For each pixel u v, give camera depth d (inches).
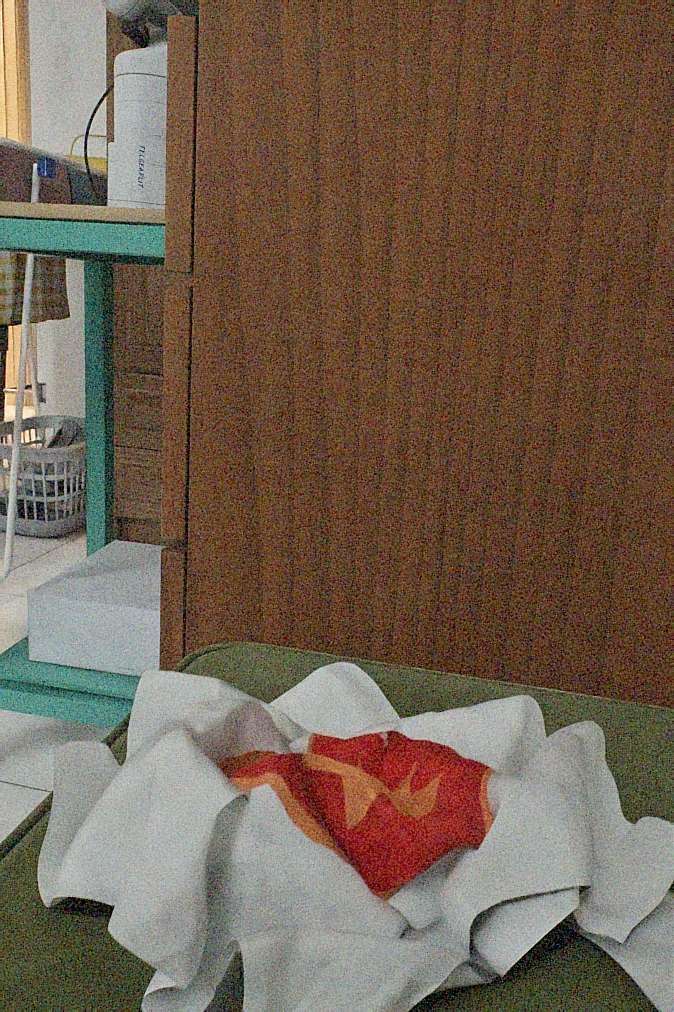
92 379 52.31
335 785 10.91
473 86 17.10
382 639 20.41
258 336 19.38
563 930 10.98
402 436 19.13
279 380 19.50
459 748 12.99
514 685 18.18
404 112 17.52
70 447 83.01
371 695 16.05
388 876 10.29
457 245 17.89
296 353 19.26
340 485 19.75
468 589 19.60
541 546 18.96
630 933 10.65
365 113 17.71
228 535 20.73
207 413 20.11
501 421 18.53
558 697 17.34
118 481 81.87
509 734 12.84
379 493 19.57
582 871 9.73
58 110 98.01
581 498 18.51
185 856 8.92
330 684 16.05
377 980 8.79
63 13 95.27
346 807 10.74
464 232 17.80
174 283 75.93
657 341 17.40
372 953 8.80
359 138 17.85
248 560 20.76
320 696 15.88
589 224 17.19
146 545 52.65
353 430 19.37
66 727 49.00
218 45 18.09
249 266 19.05
